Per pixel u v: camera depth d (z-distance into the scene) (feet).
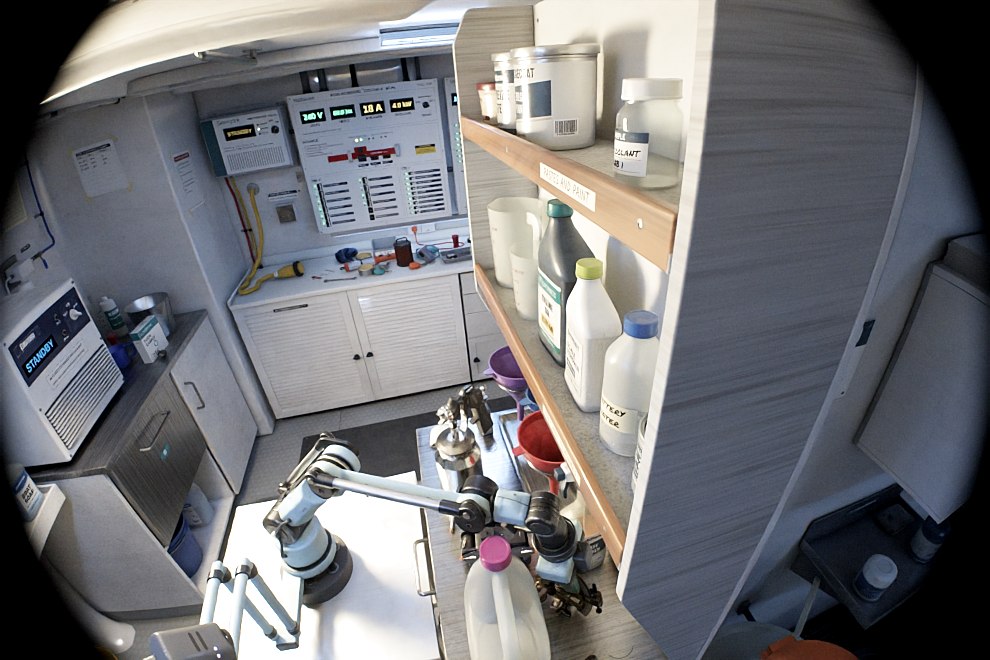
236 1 1.871
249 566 2.077
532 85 1.694
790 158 0.700
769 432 1.082
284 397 8.574
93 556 4.584
